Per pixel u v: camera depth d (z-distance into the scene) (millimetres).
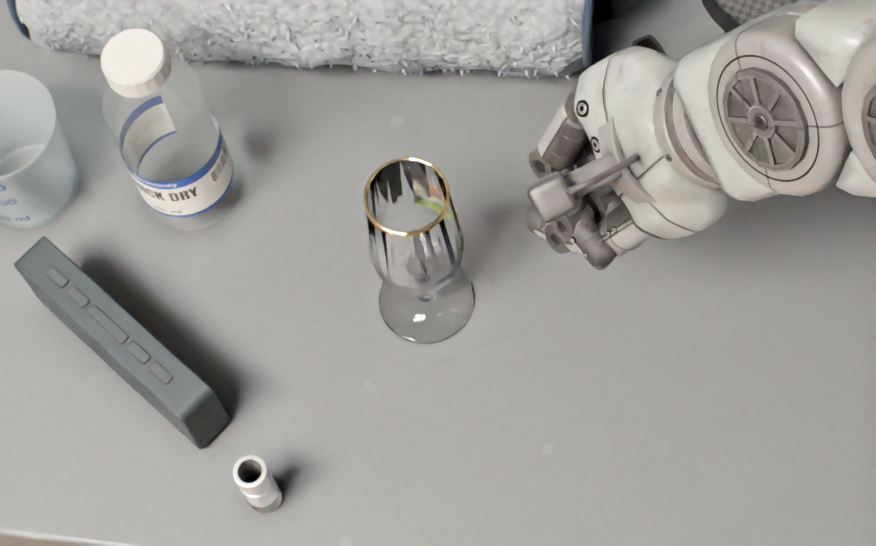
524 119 1092
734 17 1012
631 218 778
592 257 827
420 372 1017
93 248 1058
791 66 621
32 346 1029
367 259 1051
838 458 988
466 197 1068
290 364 1021
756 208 1061
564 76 1106
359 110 1098
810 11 629
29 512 982
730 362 1016
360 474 990
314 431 1002
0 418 1009
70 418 1008
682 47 1114
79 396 1014
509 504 980
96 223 1065
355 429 1002
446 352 1022
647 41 979
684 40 1117
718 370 1014
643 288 1038
